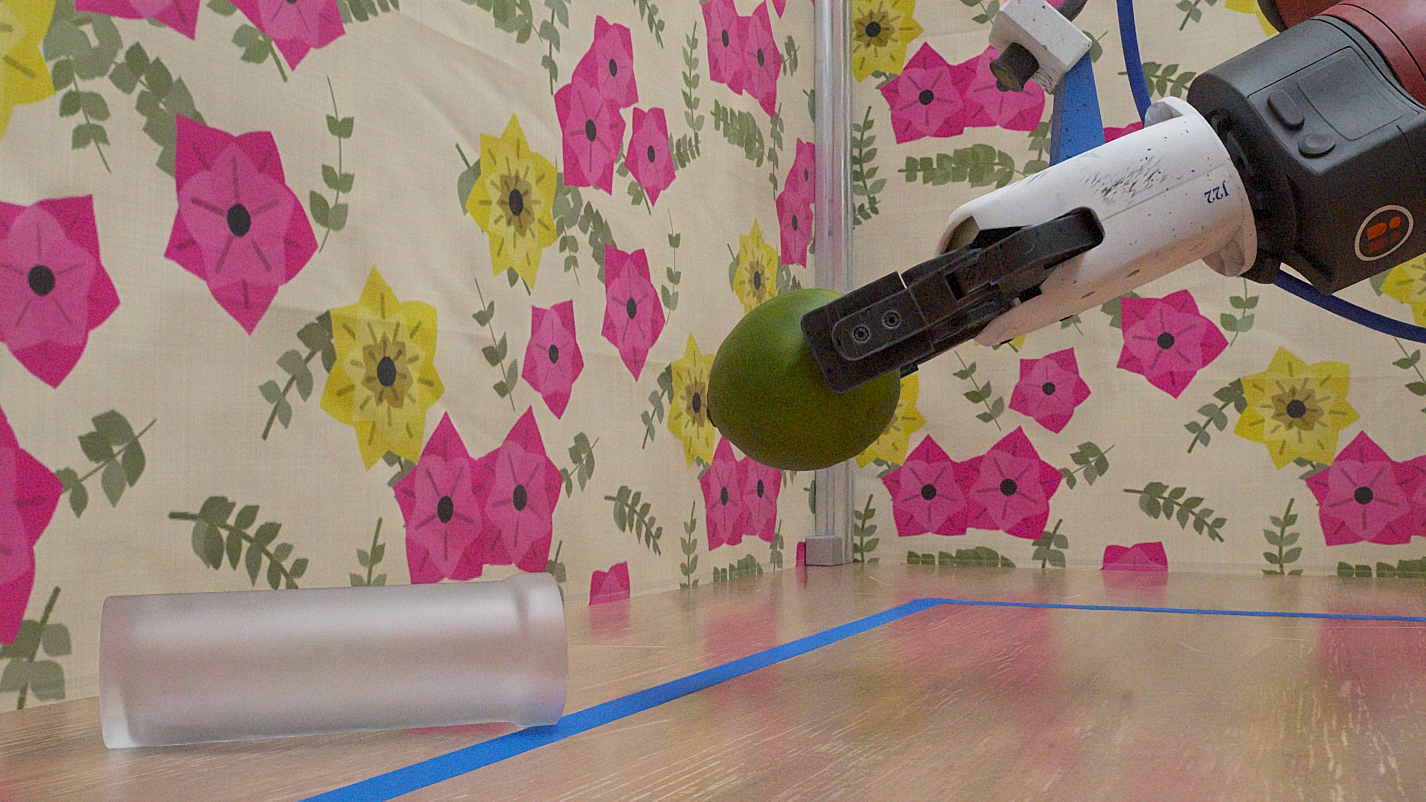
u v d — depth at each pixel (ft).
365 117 2.247
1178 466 3.835
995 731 1.536
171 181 1.859
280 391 2.055
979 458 4.081
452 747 1.442
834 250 4.201
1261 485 3.738
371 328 2.256
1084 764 1.362
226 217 1.955
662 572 3.232
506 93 2.641
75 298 1.710
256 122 2.013
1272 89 1.577
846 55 4.274
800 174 4.126
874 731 1.539
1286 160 1.544
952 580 3.563
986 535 4.063
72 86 1.706
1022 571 3.862
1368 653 2.143
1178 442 3.838
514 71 2.668
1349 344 3.655
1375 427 3.619
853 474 4.242
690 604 2.945
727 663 2.065
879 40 4.267
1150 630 2.471
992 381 4.074
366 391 2.242
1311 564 3.674
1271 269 1.684
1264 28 3.777
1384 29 1.569
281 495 2.053
